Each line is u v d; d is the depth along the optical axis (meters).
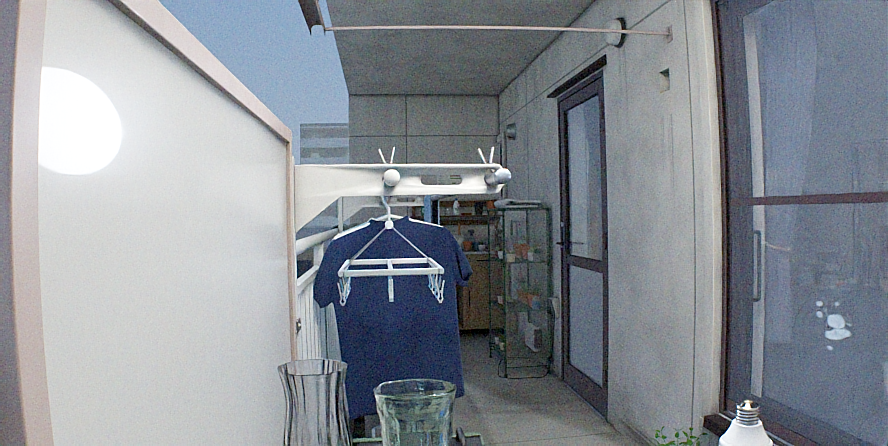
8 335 0.272
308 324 1.925
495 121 6.338
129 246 0.455
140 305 0.474
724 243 2.184
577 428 3.279
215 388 0.691
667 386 2.638
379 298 2.172
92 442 0.367
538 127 4.804
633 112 2.982
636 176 2.972
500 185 1.448
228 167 0.795
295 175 1.382
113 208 0.426
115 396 0.411
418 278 2.229
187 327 0.599
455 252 2.295
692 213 2.420
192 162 0.632
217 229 0.735
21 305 0.280
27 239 0.289
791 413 1.891
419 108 6.229
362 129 6.148
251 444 0.863
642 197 2.907
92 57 0.384
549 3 3.496
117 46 0.426
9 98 0.273
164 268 0.537
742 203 2.077
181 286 0.586
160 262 0.527
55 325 0.331
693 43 2.352
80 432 0.351
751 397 2.109
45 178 0.325
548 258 4.479
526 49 4.539
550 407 3.673
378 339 2.171
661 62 2.648
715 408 2.200
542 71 4.638
